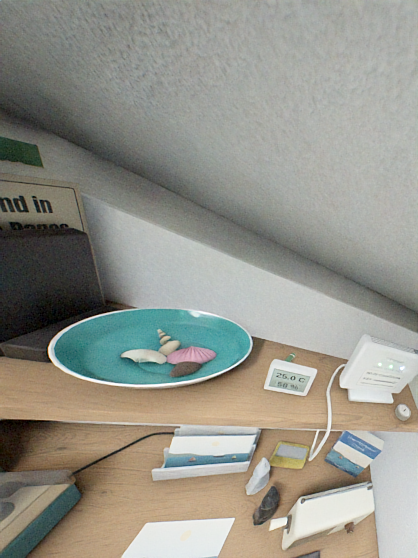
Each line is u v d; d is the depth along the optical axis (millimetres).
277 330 375
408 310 648
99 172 273
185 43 126
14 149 169
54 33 147
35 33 152
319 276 429
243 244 344
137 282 271
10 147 167
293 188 237
